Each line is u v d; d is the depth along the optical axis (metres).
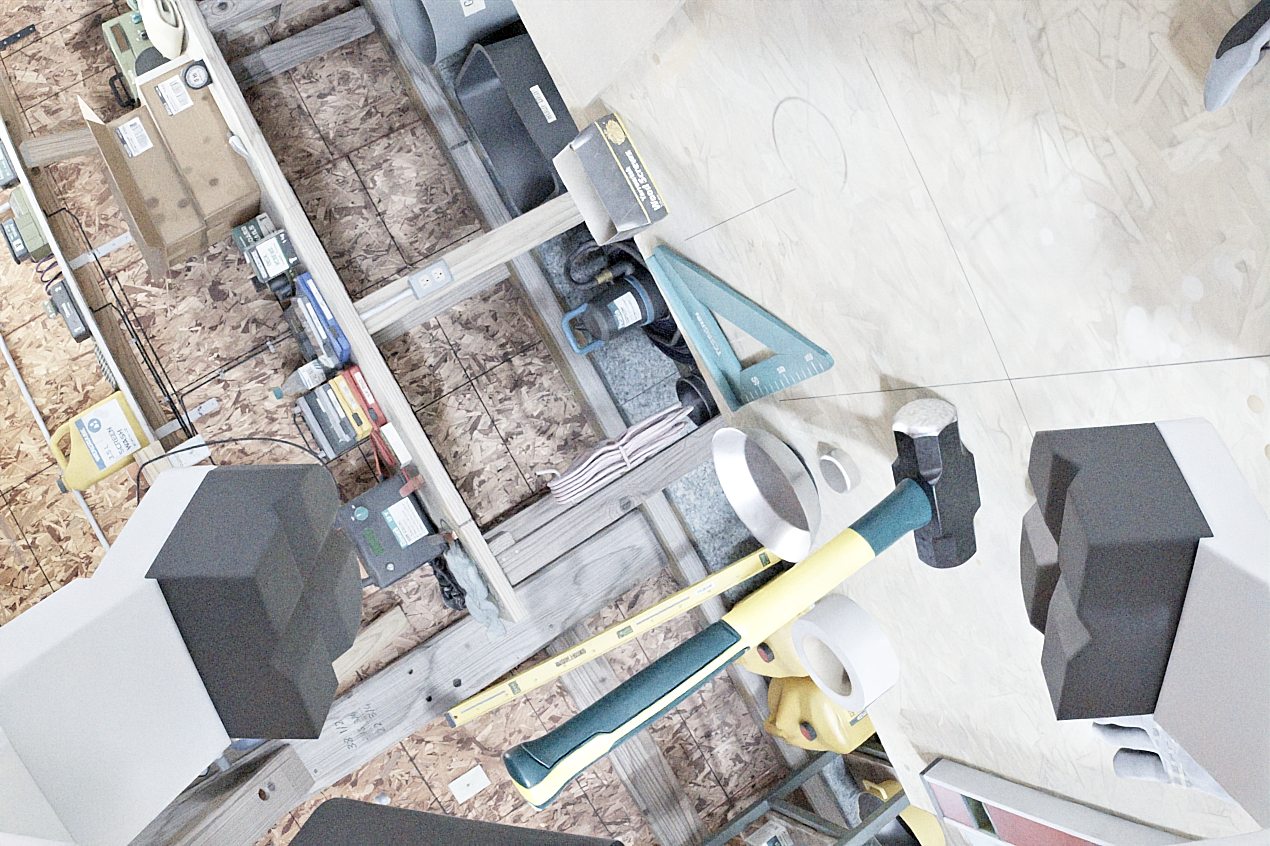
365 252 3.409
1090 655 0.078
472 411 3.488
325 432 3.137
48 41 3.090
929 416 0.804
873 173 0.760
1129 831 0.857
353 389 2.899
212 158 2.840
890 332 0.840
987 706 0.993
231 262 3.259
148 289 3.162
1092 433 0.083
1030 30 0.575
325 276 2.751
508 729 3.438
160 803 0.083
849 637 1.094
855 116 0.744
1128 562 0.073
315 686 0.089
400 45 3.418
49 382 3.034
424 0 2.947
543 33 1.038
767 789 3.732
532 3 1.025
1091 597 0.075
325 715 0.090
